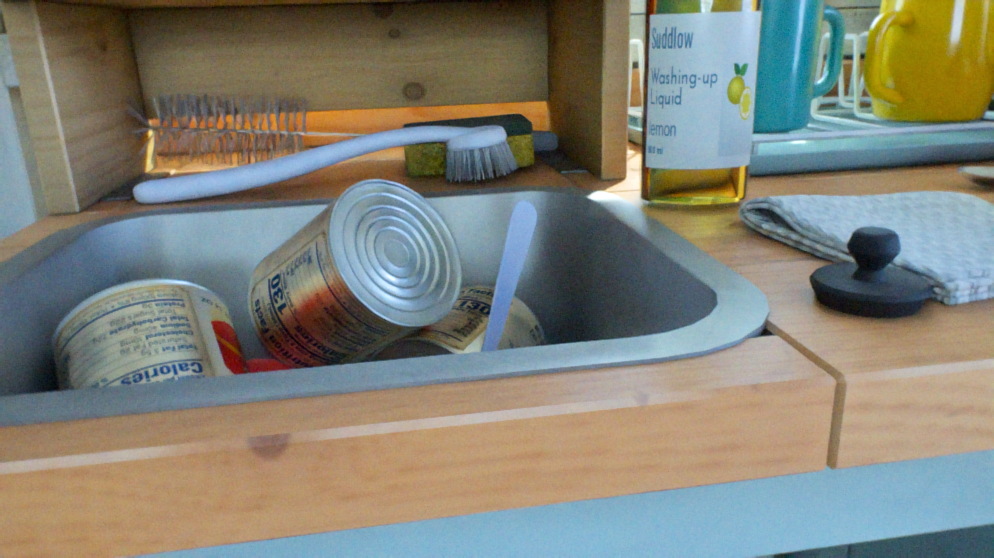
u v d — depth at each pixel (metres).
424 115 0.703
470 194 0.466
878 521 0.265
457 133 0.495
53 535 0.189
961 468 0.263
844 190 0.450
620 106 0.487
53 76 0.434
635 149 0.629
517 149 0.537
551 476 0.207
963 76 0.507
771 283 0.293
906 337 0.239
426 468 0.200
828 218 0.337
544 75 0.633
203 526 0.195
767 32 0.480
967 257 0.282
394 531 0.234
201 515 0.194
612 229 0.405
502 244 0.476
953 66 0.506
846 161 0.503
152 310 0.330
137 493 0.189
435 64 0.616
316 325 0.372
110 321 0.324
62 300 0.366
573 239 0.463
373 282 0.357
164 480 0.189
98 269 0.410
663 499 0.247
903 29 0.519
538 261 0.479
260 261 0.419
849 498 0.259
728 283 0.290
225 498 0.194
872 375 0.216
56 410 0.206
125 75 0.556
